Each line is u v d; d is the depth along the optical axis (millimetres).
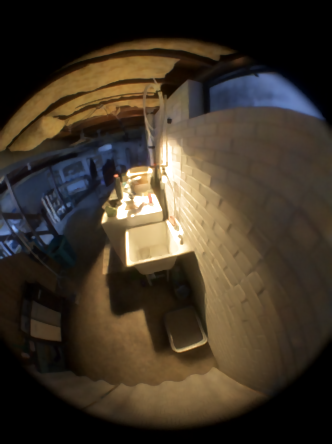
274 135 134
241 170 335
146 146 1878
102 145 4061
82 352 651
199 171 636
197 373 585
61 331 776
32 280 792
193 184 761
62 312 957
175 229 1156
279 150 149
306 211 132
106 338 925
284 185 185
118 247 1407
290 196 176
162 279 1637
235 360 376
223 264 603
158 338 1004
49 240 2260
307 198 119
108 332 997
